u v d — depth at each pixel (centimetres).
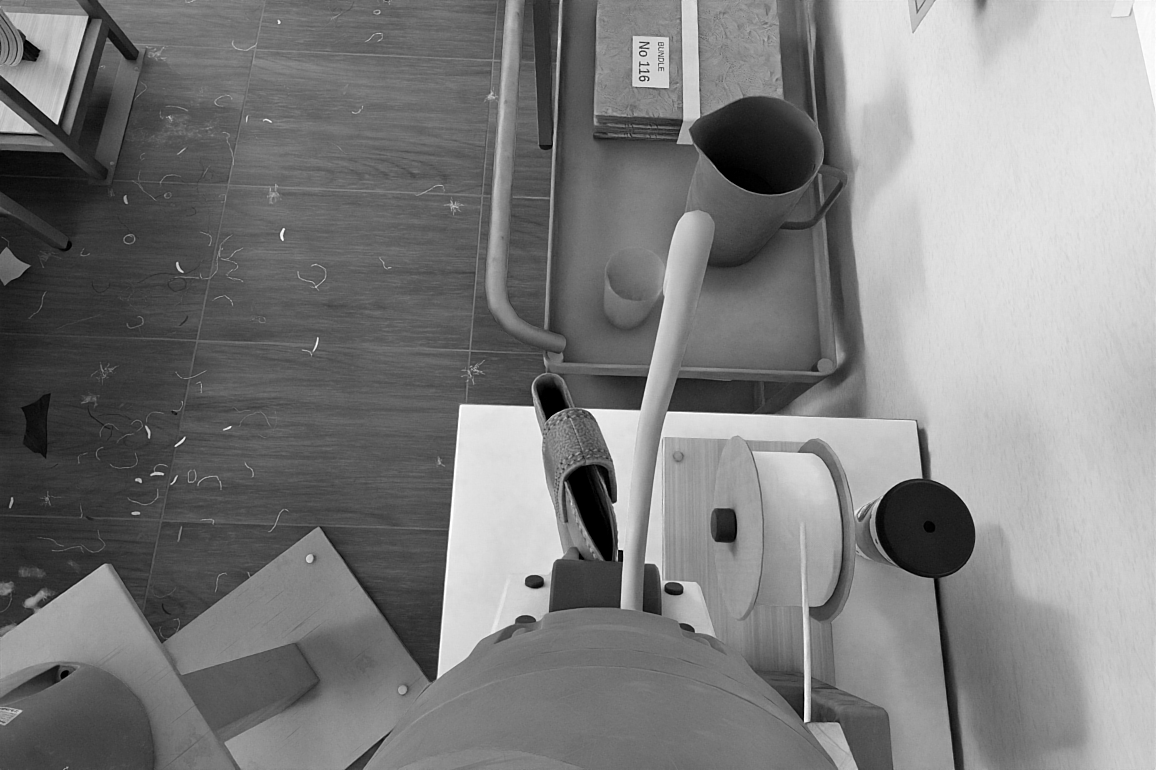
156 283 169.1
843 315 93.9
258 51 189.3
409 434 160.2
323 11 193.7
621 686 10.8
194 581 149.7
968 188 65.4
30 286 168.0
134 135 180.7
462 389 163.6
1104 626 47.2
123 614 80.6
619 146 96.0
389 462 158.2
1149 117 45.1
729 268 91.1
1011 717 56.4
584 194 93.7
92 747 70.4
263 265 171.3
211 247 172.2
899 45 80.5
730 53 94.4
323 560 150.5
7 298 166.9
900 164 79.2
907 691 63.9
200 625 146.1
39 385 161.1
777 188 86.3
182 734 77.2
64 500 153.8
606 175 94.6
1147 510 44.1
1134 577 44.9
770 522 49.6
